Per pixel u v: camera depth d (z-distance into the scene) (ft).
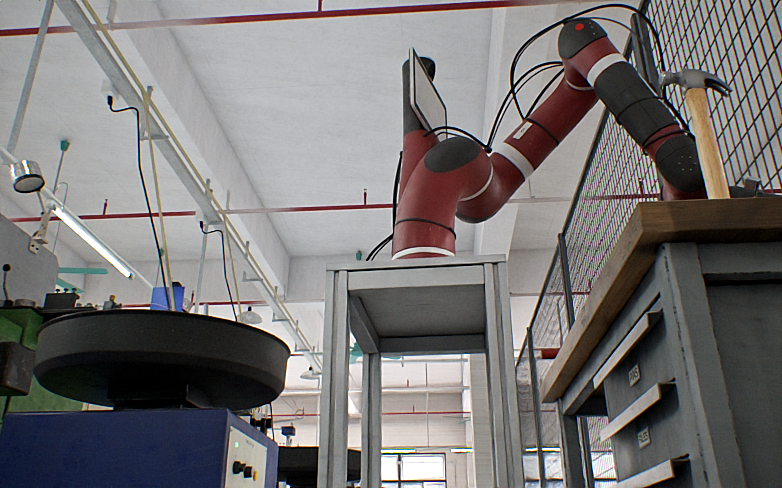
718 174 3.801
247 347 5.330
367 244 33.661
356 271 4.053
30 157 26.357
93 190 28.715
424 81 5.253
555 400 6.667
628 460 4.262
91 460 4.793
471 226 31.853
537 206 30.055
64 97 22.941
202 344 5.085
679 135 4.493
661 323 3.533
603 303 4.142
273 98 23.001
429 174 4.771
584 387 5.444
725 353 3.256
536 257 33.973
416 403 63.628
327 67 21.556
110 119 24.089
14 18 19.592
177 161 19.504
